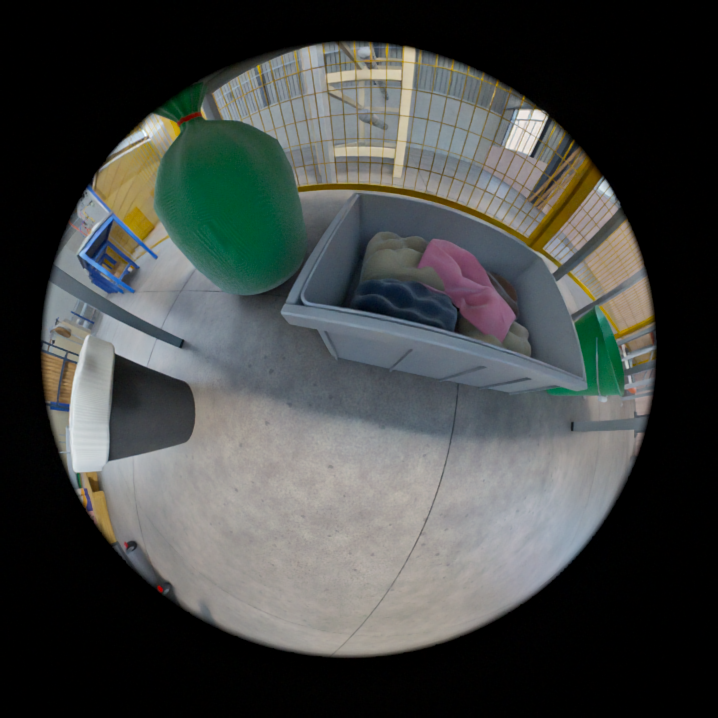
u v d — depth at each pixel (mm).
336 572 172
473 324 263
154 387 216
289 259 368
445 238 321
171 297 531
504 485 221
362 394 342
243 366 377
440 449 287
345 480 279
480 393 320
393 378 349
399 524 228
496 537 152
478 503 218
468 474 255
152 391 205
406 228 336
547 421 255
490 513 196
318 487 274
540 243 327
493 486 228
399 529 222
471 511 213
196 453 292
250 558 173
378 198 276
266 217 233
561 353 166
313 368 367
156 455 271
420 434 304
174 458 277
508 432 274
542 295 223
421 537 205
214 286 500
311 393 348
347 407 334
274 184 200
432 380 342
